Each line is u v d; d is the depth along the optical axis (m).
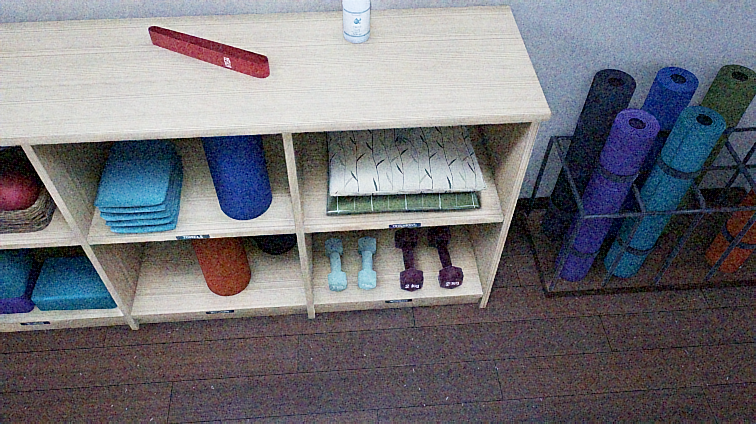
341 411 1.655
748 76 1.566
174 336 1.794
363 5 1.312
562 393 1.694
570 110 1.778
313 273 1.844
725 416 1.657
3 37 1.384
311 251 1.834
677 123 1.479
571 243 1.678
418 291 1.807
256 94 1.266
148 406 1.659
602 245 1.788
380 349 1.774
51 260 1.775
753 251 2.011
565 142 1.880
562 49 1.608
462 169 1.482
